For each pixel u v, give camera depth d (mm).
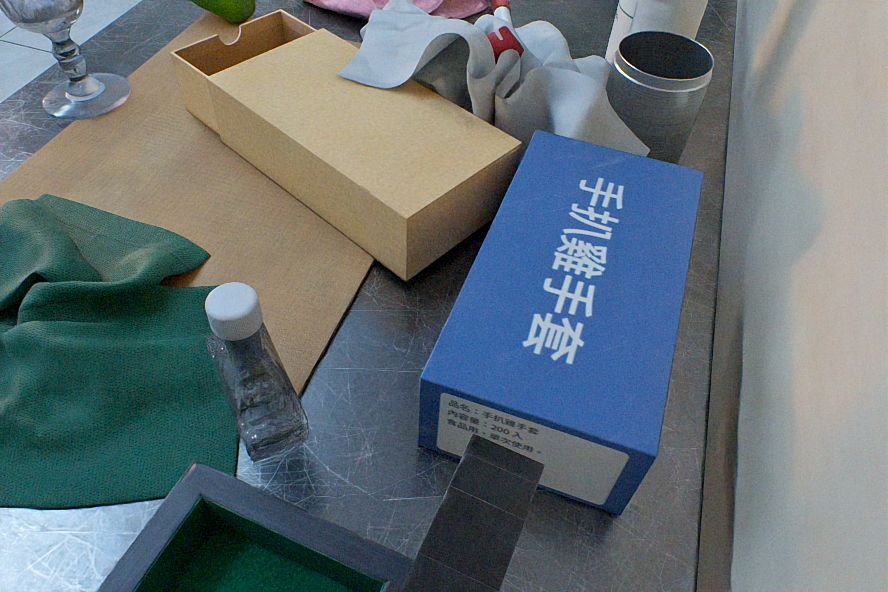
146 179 521
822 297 341
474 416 343
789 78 531
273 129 478
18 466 365
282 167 501
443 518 184
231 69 519
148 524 308
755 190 540
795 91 502
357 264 474
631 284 384
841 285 321
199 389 394
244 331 306
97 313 422
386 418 398
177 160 538
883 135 321
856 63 386
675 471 385
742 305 485
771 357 392
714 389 497
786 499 316
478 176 456
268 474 372
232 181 525
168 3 713
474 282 379
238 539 336
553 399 331
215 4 657
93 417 380
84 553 339
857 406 273
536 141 469
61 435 371
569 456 339
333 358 425
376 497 366
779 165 490
